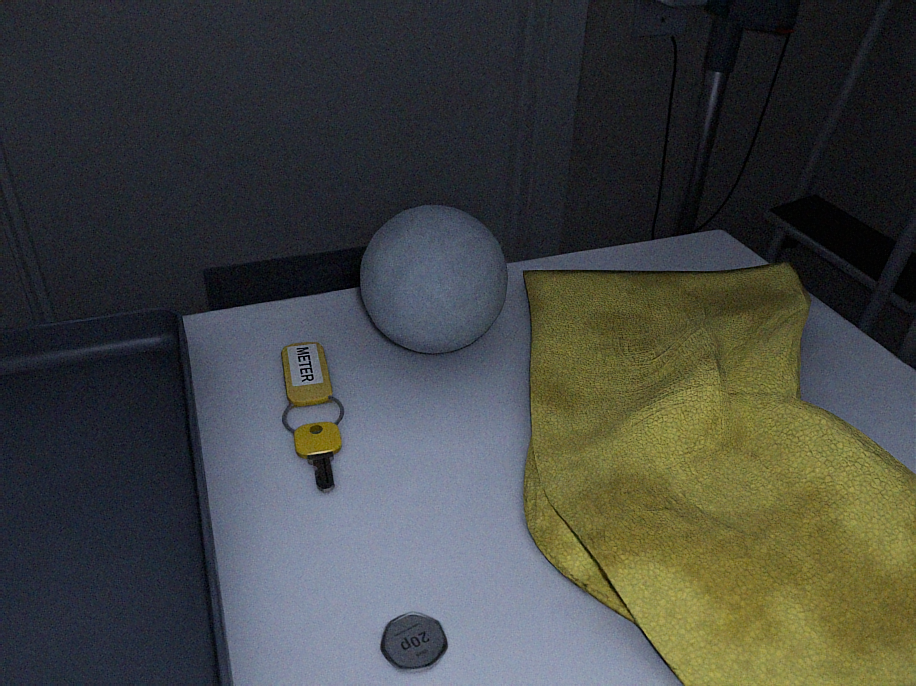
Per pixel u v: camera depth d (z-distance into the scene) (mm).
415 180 1305
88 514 290
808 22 1335
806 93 1419
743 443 308
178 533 284
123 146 1109
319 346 379
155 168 1142
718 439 312
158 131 1115
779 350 347
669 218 1466
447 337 351
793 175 1520
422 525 294
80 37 1016
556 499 291
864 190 1501
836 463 277
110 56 1041
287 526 291
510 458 325
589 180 1352
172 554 276
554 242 1380
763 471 292
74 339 363
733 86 1352
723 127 1394
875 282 1278
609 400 344
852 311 1581
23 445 318
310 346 379
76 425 329
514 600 269
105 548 277
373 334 394
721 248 483
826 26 1353
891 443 342
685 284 430
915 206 1030
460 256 340
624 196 1399
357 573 275
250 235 1253
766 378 341
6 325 1108
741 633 246
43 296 1154
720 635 246
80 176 1110
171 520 289
